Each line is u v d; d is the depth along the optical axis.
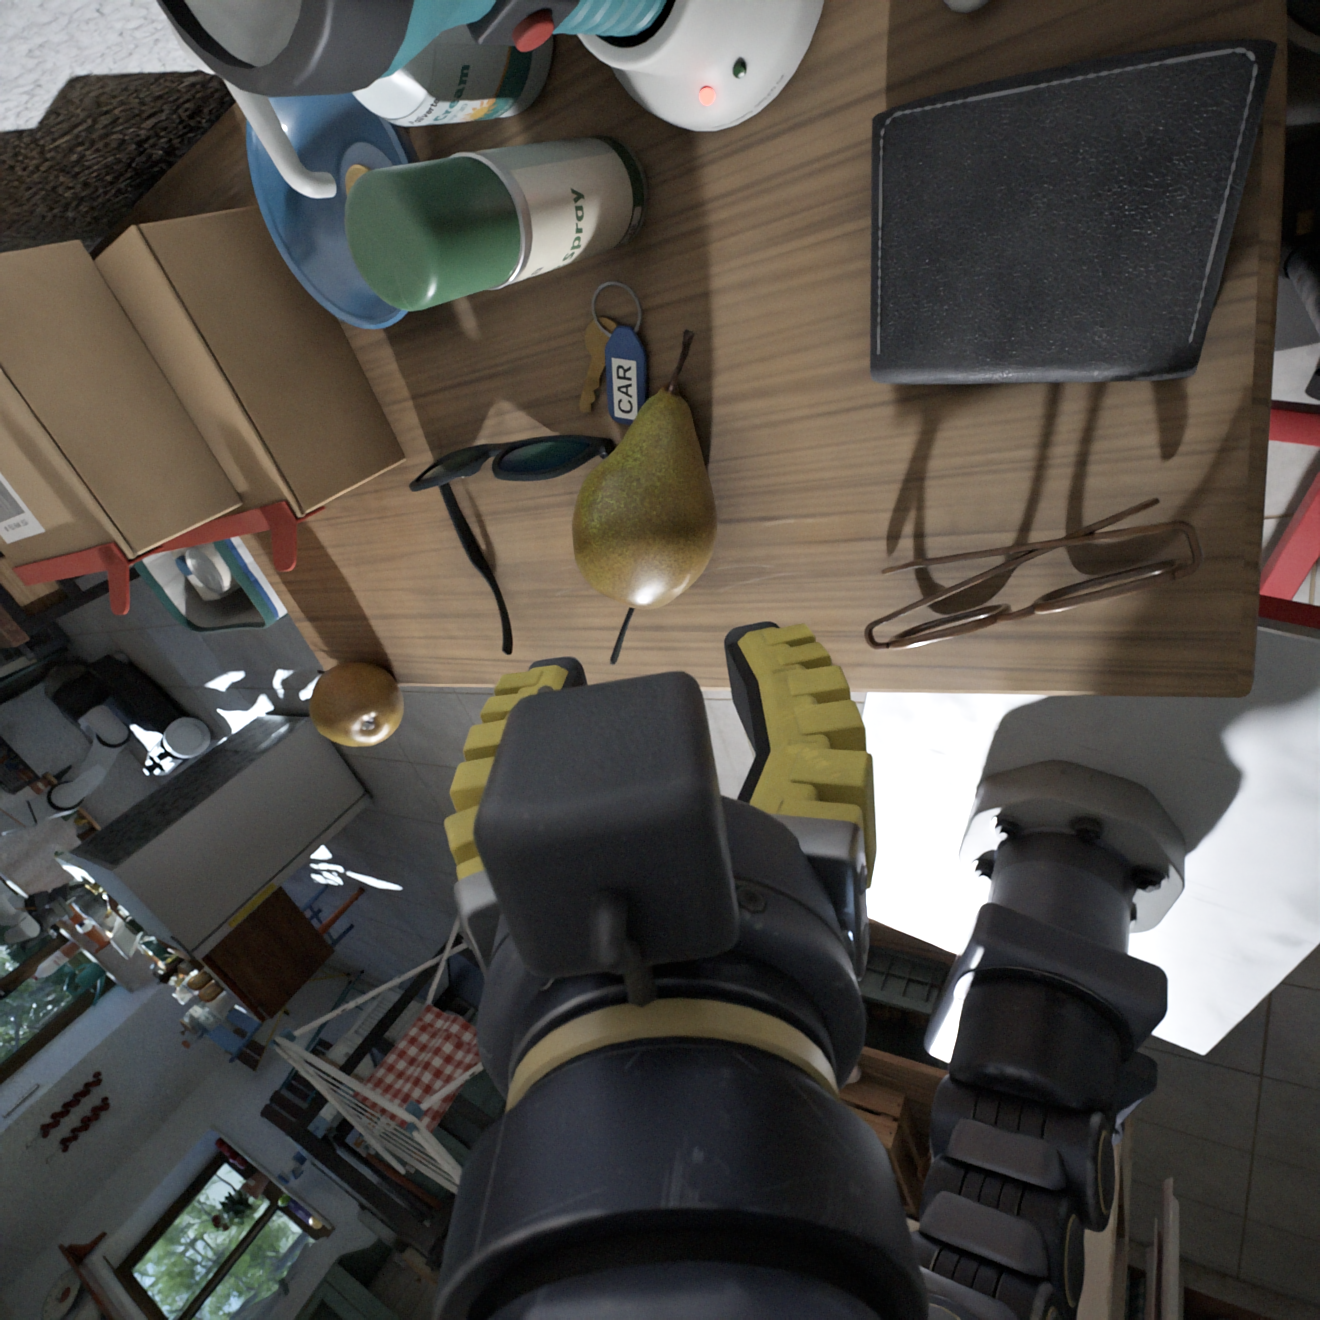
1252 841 0.549
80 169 0.438
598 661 0.517
